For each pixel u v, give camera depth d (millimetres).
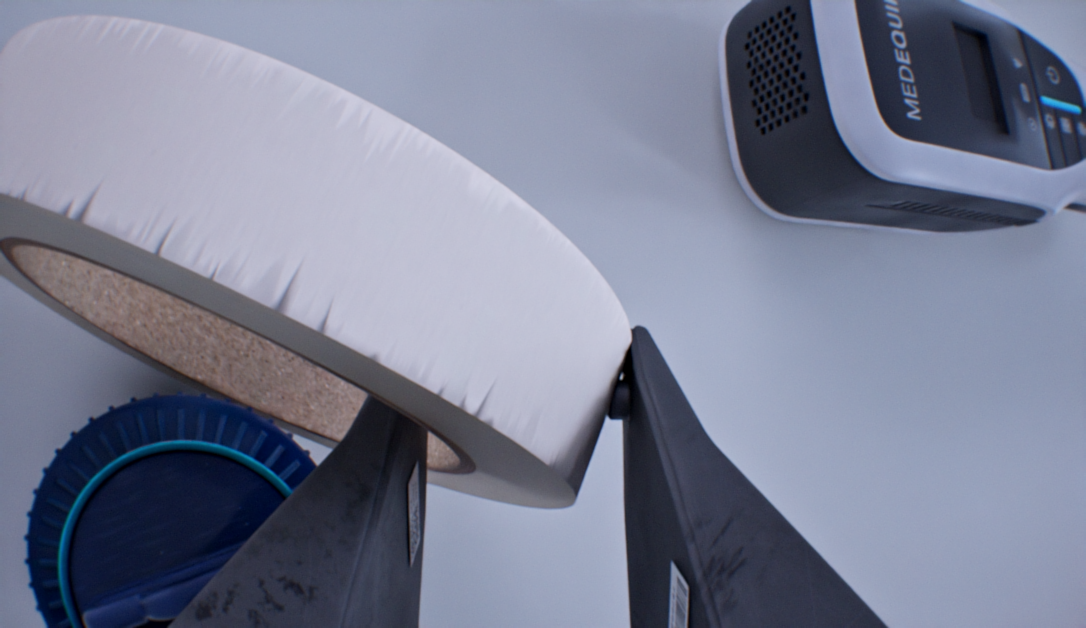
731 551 94
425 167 93
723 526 97
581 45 236
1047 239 307
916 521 259
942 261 279
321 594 87
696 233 241
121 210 83
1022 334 292
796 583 89
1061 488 292
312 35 207
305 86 89
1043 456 289
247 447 156
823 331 253
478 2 226
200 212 84
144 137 85
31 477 168
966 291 282
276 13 204
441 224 94
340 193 89
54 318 175
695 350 235
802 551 93
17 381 170
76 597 123
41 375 173
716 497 101
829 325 255
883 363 261
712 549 94
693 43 251
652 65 244
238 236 84
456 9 223
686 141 244
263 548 92
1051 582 285
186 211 84
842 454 250
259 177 86
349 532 95
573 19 236
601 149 233
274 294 85
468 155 218
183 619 83
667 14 249
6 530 164
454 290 95
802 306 252
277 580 89
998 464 278
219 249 84
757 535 96
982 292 285
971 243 286
